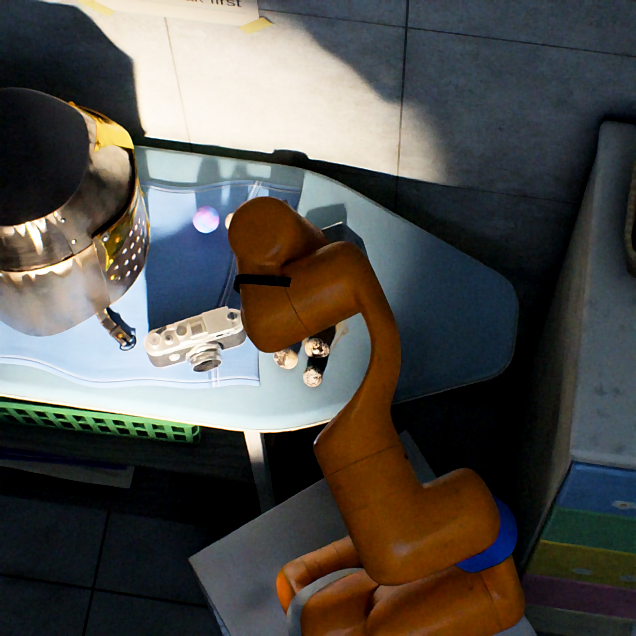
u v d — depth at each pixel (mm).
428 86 1974
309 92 2036
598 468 1826
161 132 2206
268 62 1981
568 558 2222
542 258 2396
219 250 2146
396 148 2141
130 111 2162
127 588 2826
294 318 1546
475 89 1963
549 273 2444
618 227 1898
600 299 1864
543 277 2461
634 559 2170
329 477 1534
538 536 2199
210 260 2141
